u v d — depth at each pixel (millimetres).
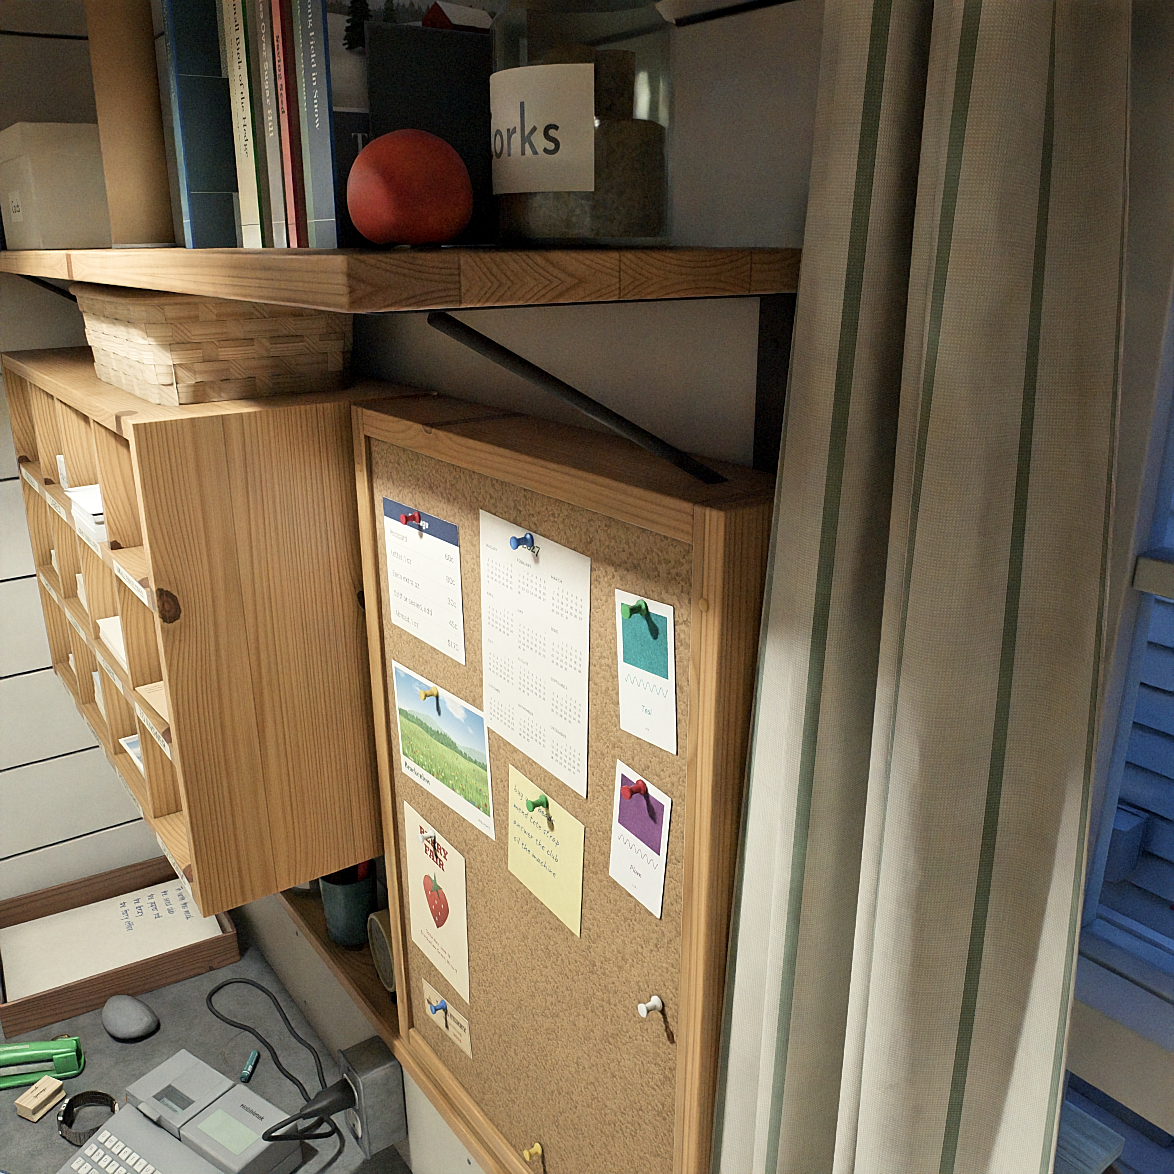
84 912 1511
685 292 451
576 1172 779
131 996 1356
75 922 1488
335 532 860
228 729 848
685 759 571
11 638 1450
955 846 418
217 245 730
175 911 1516
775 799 526
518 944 782
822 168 417
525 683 695
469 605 740
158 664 964
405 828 918
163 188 882
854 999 476
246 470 802
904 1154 455
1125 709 530
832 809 491
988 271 353
